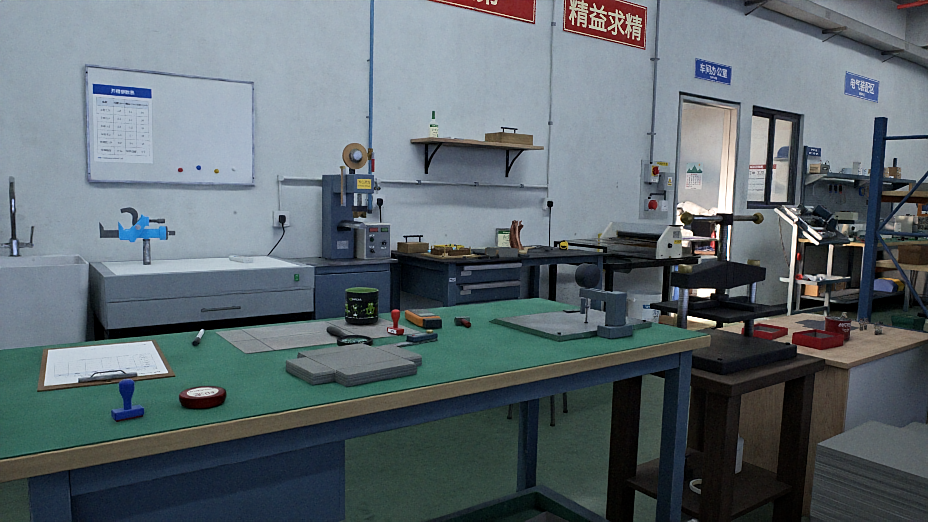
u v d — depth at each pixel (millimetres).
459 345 1565
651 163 5335
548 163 4718
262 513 1150
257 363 1357
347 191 3441
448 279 3505
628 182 5266
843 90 7223
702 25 5628
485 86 4349
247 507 1133
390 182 3983
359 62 3807
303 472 1189
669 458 1766
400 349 1419
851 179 7406
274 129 3557
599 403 3742
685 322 2058
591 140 4975
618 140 5149
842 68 7163
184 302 2775
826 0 6826
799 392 2157
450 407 1300
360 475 2717
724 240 2144
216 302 2854
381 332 1682
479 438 3165
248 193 3510
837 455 1749
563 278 4948
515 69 4481
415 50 4014
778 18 6315
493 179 4466
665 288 5532
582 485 2670
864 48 7431
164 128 3218
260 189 3546
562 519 1916
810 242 6787
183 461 1008
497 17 4349
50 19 2900
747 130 6181
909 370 2655
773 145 6562
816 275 6623
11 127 2858
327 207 3635
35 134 2915
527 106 4576
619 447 2227
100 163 3069
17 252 2858
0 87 2818
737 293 6355
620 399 2215
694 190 10325
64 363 1298
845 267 7666
